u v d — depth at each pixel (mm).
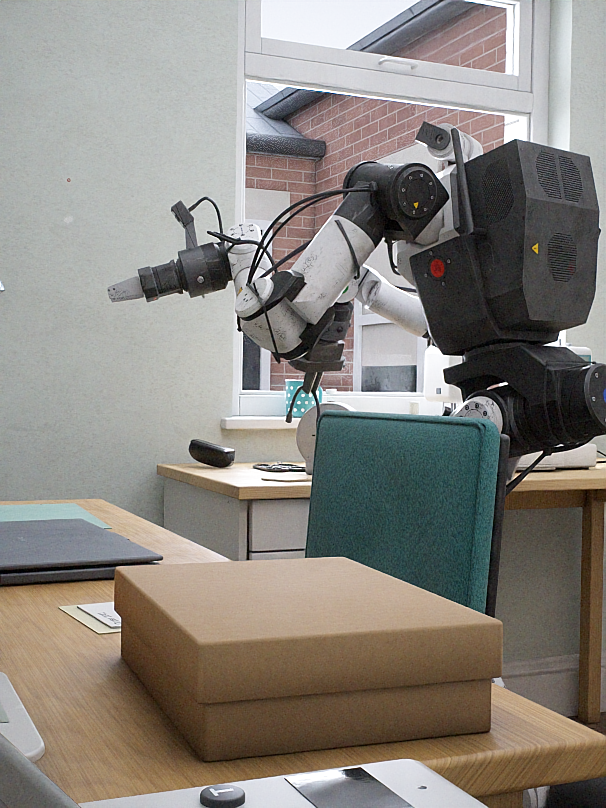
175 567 773
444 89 3019
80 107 2525
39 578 1037
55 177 2506
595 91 3098
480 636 607
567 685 3081
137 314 2589
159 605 642
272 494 2083
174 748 580
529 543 3044
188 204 2633
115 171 2561
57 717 630
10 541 1170
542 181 1927
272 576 743
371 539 1543
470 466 1366
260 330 1736
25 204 2481
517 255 1726
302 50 2857
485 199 1779
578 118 3077
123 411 2581
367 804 377
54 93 2501
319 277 1707
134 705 656
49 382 2511
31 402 2496
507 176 1741
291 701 573
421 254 1849
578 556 3111
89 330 2545
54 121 2503
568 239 1787
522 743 597
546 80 3151
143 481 2604
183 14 2617
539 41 3138
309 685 572
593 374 1694
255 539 2105
